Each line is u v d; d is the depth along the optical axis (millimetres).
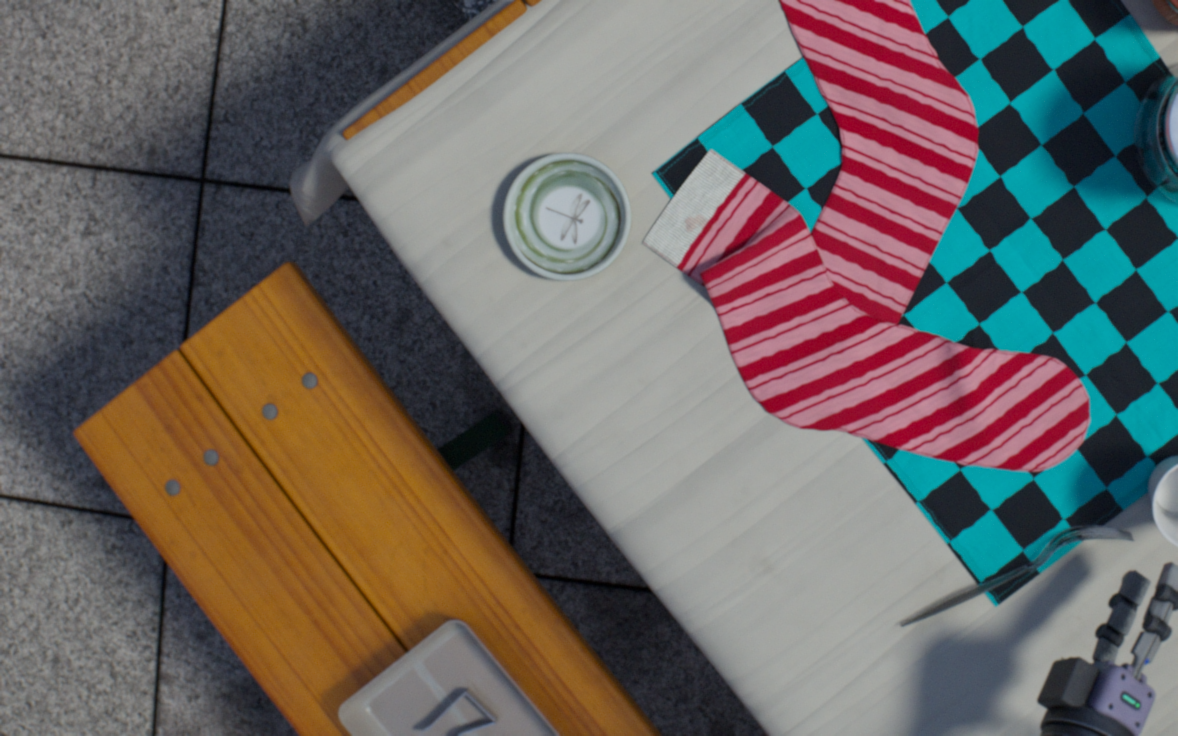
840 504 1630
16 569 2392
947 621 1625
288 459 1926
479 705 1893
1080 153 1642
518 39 1643
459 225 1637
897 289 1635
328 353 1931
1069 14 1647
